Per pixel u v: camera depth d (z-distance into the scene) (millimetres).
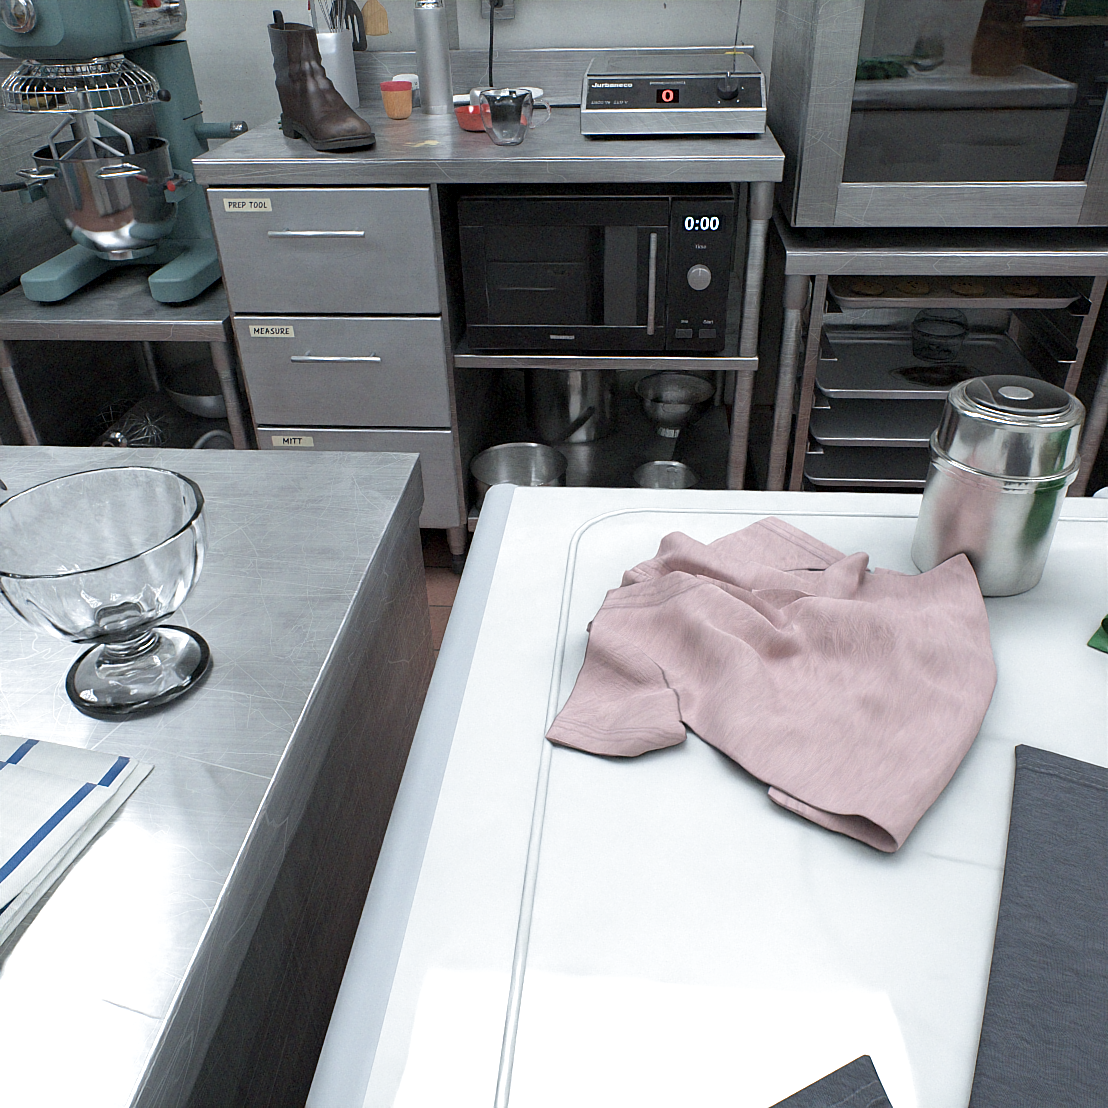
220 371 1961
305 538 617
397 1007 389
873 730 502
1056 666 558
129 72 1960
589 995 392
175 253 2145
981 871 439
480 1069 367
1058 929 406
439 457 1965
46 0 1653
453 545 2149
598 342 1835
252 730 469
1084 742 506
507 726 525
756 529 687
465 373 2015
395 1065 369
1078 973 389
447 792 486
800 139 1639
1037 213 1640
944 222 1659
